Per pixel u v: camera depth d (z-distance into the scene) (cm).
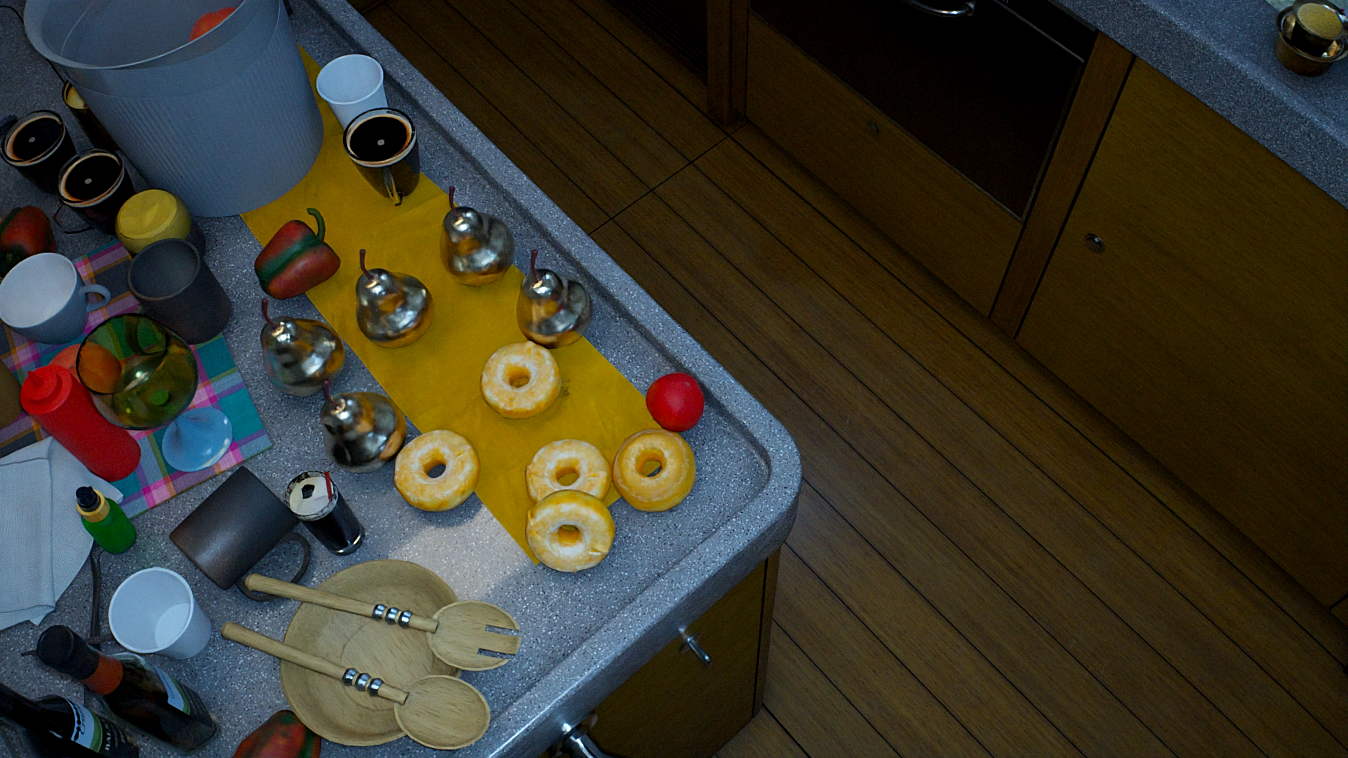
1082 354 208.7
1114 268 187.4
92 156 133.1
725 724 181.9
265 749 100.2
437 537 116.8
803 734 196.0
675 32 264.7
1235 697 196.4
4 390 121.2
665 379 117.6
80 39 126.9
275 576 115.4
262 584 108.1
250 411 124.2
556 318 121.6
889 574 209.2
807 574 209.7
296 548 116.7
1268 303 164.9
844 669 201.1
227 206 135.8
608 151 259.6
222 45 116.7
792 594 207.9
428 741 100.7
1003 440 221.6
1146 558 209.2
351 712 107.3
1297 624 202.2
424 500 115.0
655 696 135.9
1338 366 160.8
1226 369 180.7
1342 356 159.0
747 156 257.7
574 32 277.9
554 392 121.0
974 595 206.9
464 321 129.3
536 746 109.4
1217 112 149.5
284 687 104.5
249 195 135.4
